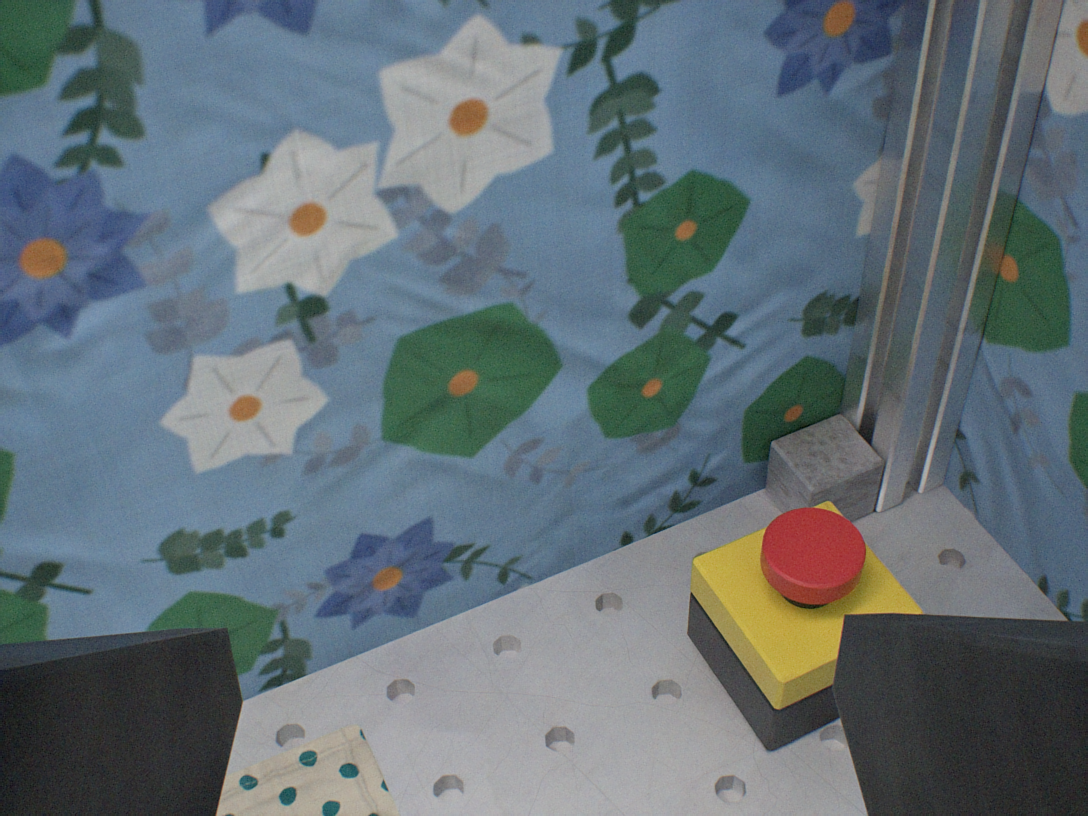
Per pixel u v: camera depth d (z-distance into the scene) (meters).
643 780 0.515
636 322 0.503
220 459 0.453
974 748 0.094
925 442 0.591
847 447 0.587
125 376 0.411
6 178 0.349
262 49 0.359
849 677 0.133
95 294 0.387
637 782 0.514
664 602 0.576
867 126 0.489
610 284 0.483
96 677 0.093
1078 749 0.075
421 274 0.440
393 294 0.440
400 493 0.507
